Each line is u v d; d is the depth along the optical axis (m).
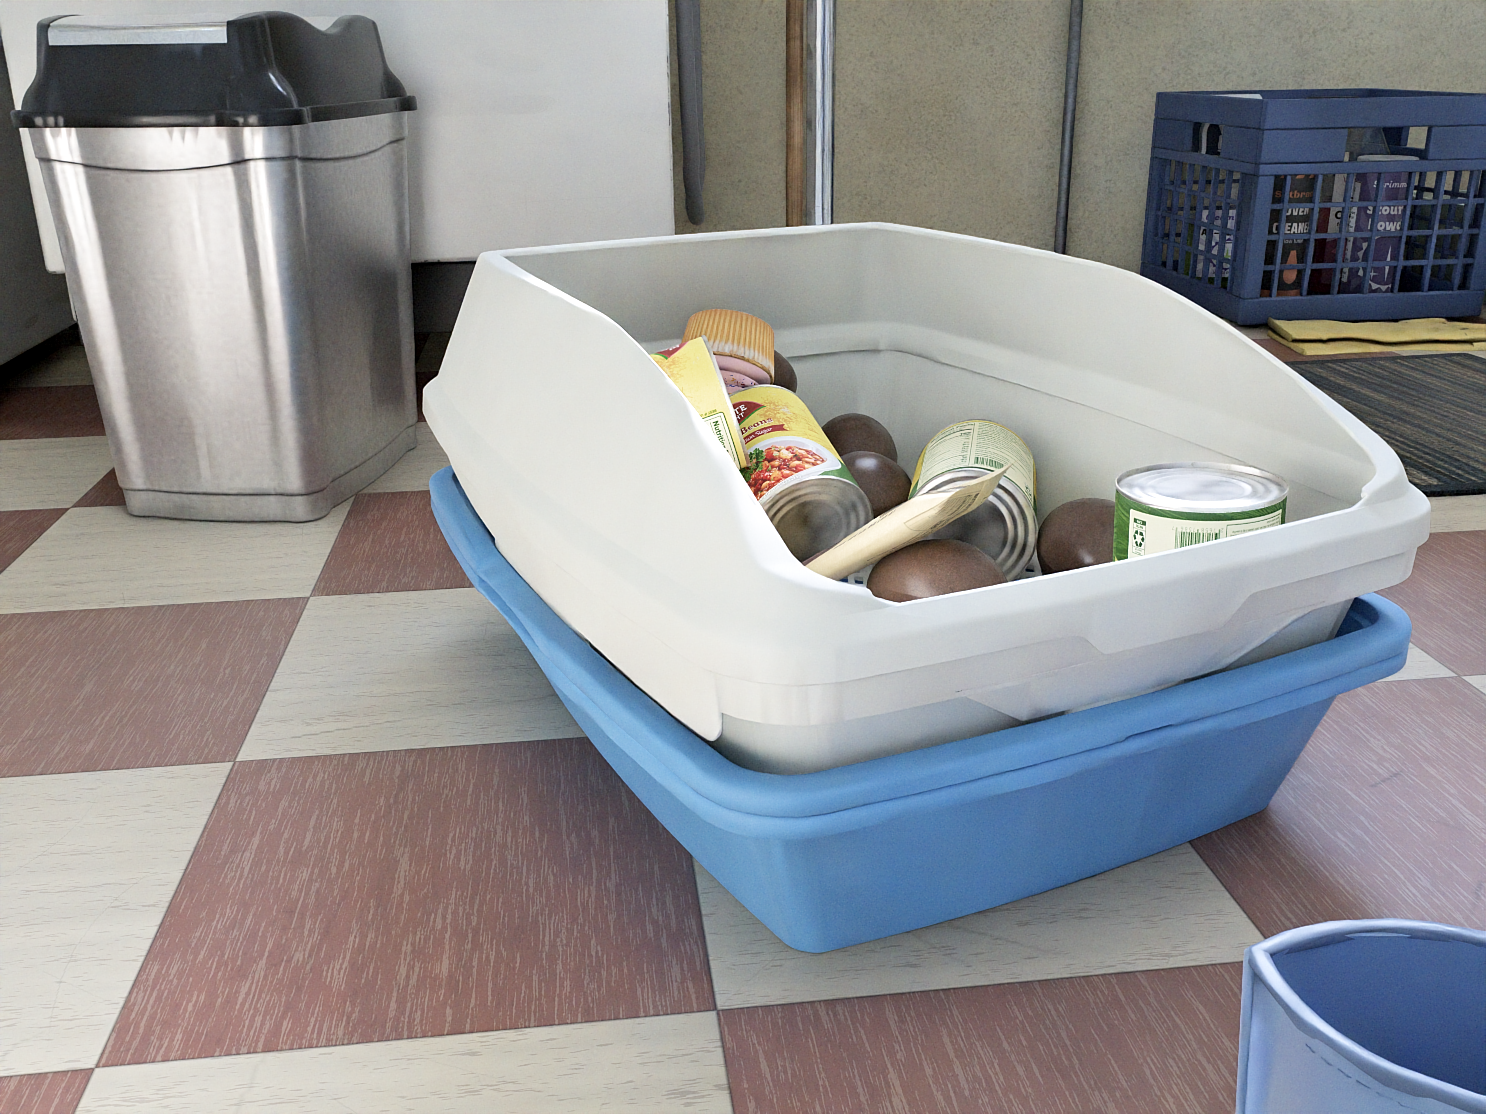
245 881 0.608
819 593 0.462
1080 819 0.572
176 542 1.031
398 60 1.248
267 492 1.060
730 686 0.471
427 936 0.569
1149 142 2.040
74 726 0.750
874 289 0.935
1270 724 0.604
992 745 0.505
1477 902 0.582
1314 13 2.003
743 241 0.873
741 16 1.907
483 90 1.266
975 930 0.568
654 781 0.609
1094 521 0.710
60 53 0.957
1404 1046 0.207
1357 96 1.923
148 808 0.668
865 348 0.952
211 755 0.717
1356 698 0.763
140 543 1.030
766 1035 0.509
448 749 0.720
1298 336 1.629
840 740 0.497
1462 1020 0.203
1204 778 0.601
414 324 1.366
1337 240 1.716
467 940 0.566
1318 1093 0.179
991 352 0.873
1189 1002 0.524
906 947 0.558
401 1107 0.477
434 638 0.857
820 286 0.920
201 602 0.917
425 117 1.268
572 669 0.577
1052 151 2.026
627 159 1.303
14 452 1.270
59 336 1.791
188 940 0.568
